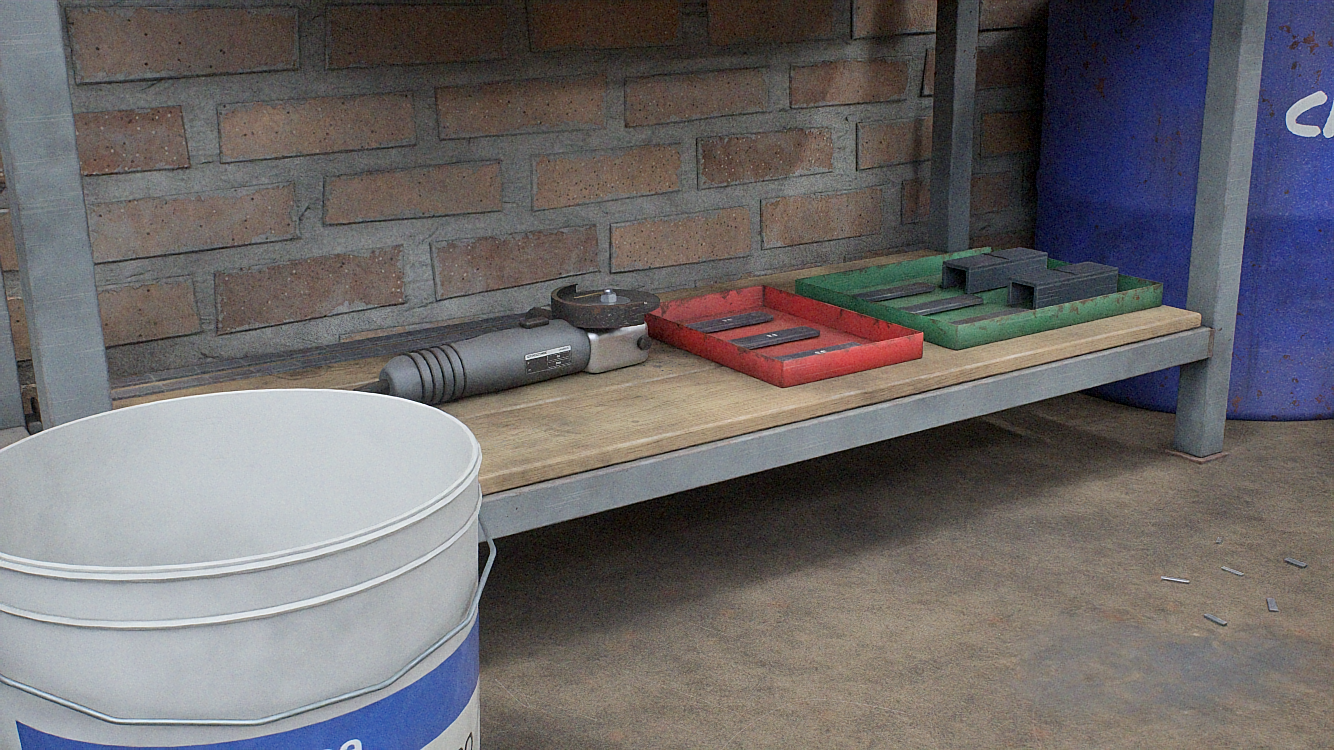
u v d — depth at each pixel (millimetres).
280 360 1623
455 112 1779
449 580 793
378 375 1563
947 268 1898
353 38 1686
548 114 1851
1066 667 1313
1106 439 1918
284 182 1684
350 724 750
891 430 1510
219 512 976
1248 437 1917
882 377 1524
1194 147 1912
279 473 979
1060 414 2024
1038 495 1727
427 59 1743
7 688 742
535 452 1312
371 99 1715
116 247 1594
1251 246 1917
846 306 1770
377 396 950
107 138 1562
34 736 740
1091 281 1817
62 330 1023
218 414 961
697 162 1999
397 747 778
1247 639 1361
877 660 1333
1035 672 1306
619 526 1655
